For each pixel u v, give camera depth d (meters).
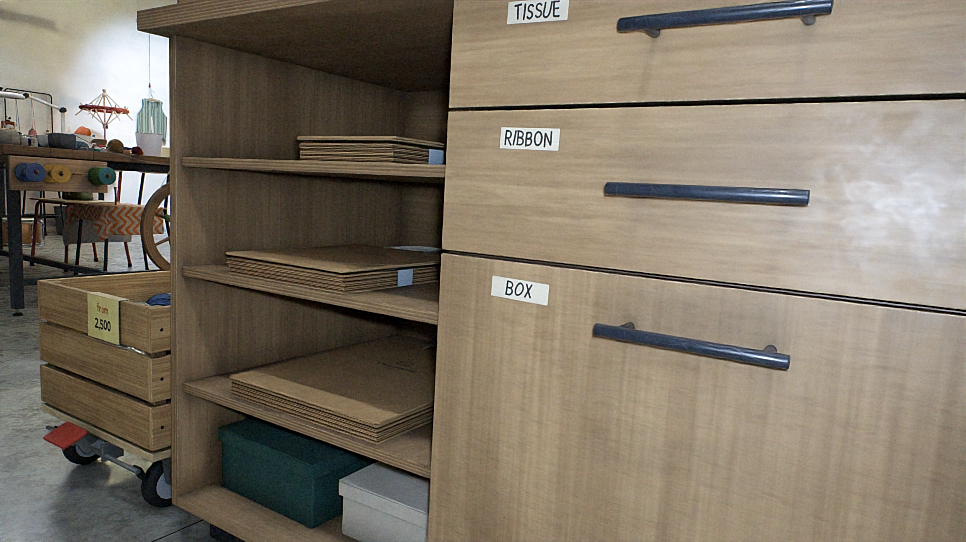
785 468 0.570
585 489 0.678
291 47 1.081
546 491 0.704
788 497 0.571
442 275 0.757
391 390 1.025
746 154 0.567
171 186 1.070
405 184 1.530
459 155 0.731
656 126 0.608
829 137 0.532
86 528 1.197
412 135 1.507
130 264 4.564
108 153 3.082
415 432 0.947
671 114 0.600
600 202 0.644
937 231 0.497
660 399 0.627
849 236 0.530
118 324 1.216
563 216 0.667
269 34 0.994
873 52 0.511
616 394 0.651
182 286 1.094
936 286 0.500
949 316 0.497
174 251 1.079
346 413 0.915
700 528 0.615
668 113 0.601
